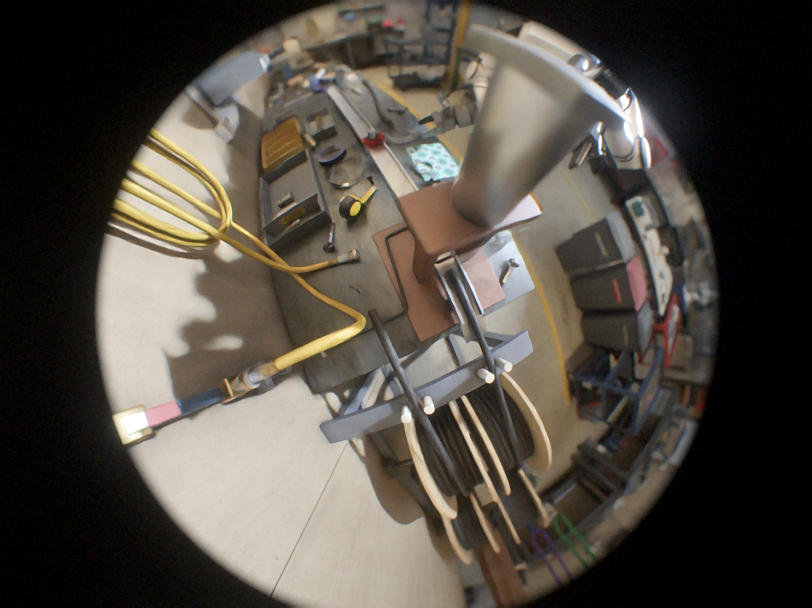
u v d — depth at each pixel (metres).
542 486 1.229
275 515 0.119
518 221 0.166
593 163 1.466
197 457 0.078
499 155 0.078
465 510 0.472
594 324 1.137
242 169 0.349
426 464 0.407
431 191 0.166
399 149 0.455
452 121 0.362
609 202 1.422
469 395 0.563
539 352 1.317
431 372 1.310
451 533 0.375
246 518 0.077
